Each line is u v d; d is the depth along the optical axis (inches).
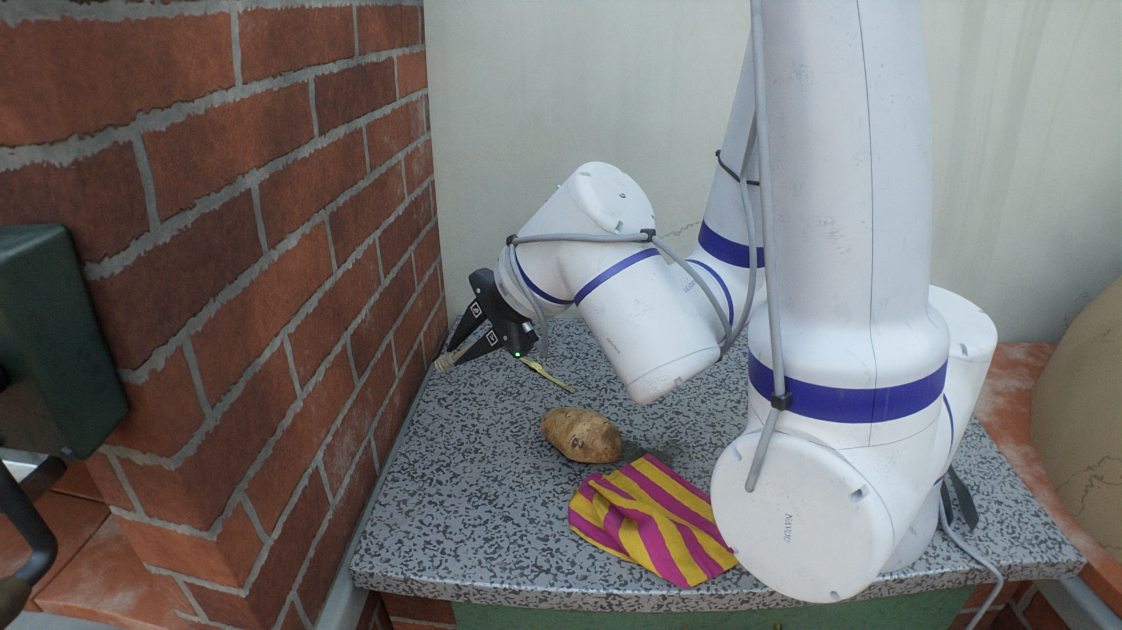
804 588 16.01
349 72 25.15
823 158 13.07
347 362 26.69
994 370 37.85
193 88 14.27
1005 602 25.74
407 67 33.14
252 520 17.94
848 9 11.43
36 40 9.05
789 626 25.39
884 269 13.28
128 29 11.21
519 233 25.17
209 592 17.13
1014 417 32.64
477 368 38.43
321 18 21.69
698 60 35.58
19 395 10.33
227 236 16.86
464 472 29.70
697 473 29.28
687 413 33.80
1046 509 25.28
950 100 34.46
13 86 9.52
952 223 38.46
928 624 25.40
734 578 23.17
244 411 17.94
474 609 26.01
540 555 24.84
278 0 18.13
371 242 29.37
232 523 16.69
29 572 10.73
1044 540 22.27
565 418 30.15
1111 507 22.75
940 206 38.02
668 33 34.98
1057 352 32.30
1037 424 30.33
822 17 11.81
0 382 9.93
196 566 16.43
